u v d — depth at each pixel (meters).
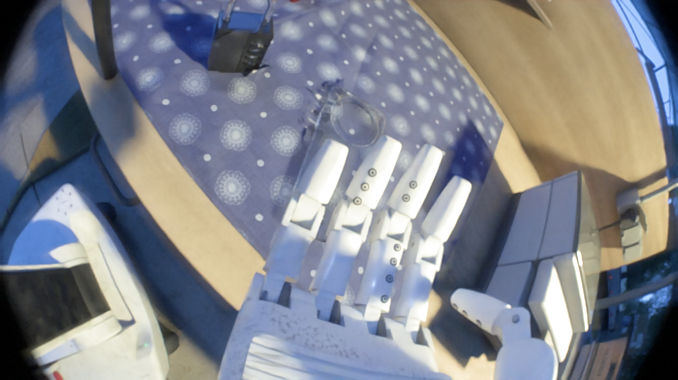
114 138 0.199
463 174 0.416
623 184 0.412
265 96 0.289
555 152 0.530
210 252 0.223
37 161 0.562
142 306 0.508
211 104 0.257
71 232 0.411
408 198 0.123
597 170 0.462
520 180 0.527
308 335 0.078
